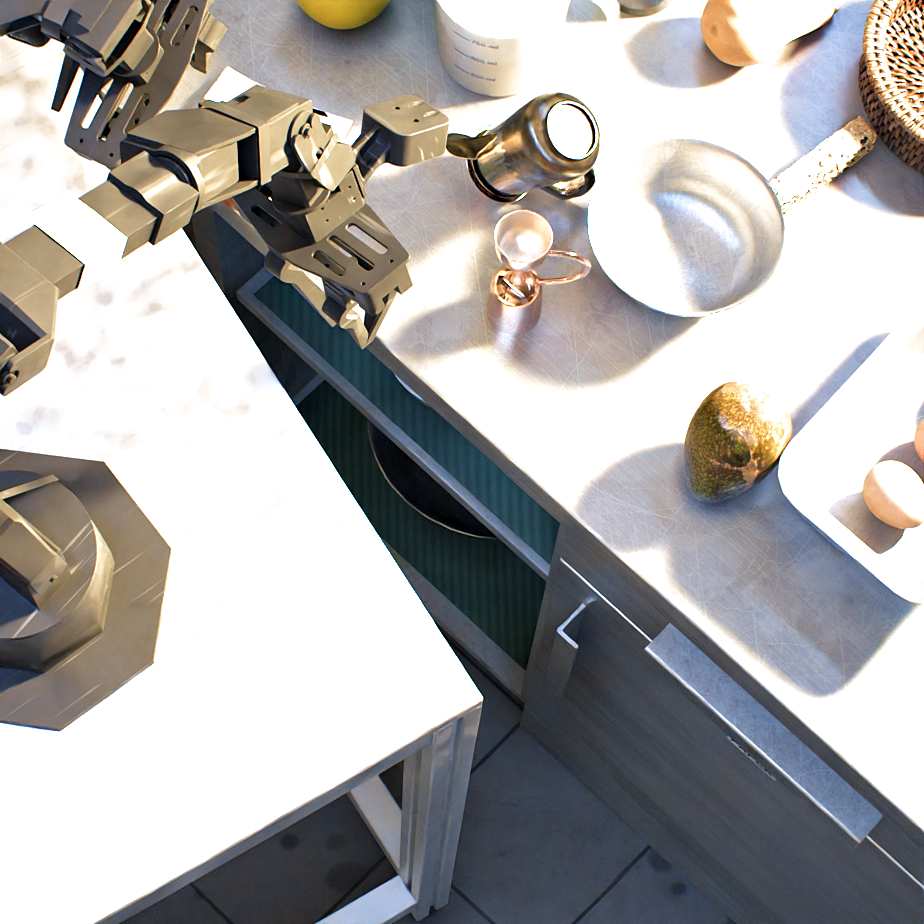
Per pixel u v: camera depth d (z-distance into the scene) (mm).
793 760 1772
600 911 2496
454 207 1793
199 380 1715
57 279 1294
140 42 1507
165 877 1580
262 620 1651
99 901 1572
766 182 1744
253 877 2494
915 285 1786
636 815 2364
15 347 1274
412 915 2487
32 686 1616
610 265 1759
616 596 1877
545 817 2532
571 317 1764
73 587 1568
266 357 2405
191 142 1398
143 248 1752
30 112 1791
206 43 1600
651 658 1804
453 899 2495
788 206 1789
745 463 1656
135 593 1644
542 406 1737
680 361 1754
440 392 1738
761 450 1650
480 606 2489
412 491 2489
